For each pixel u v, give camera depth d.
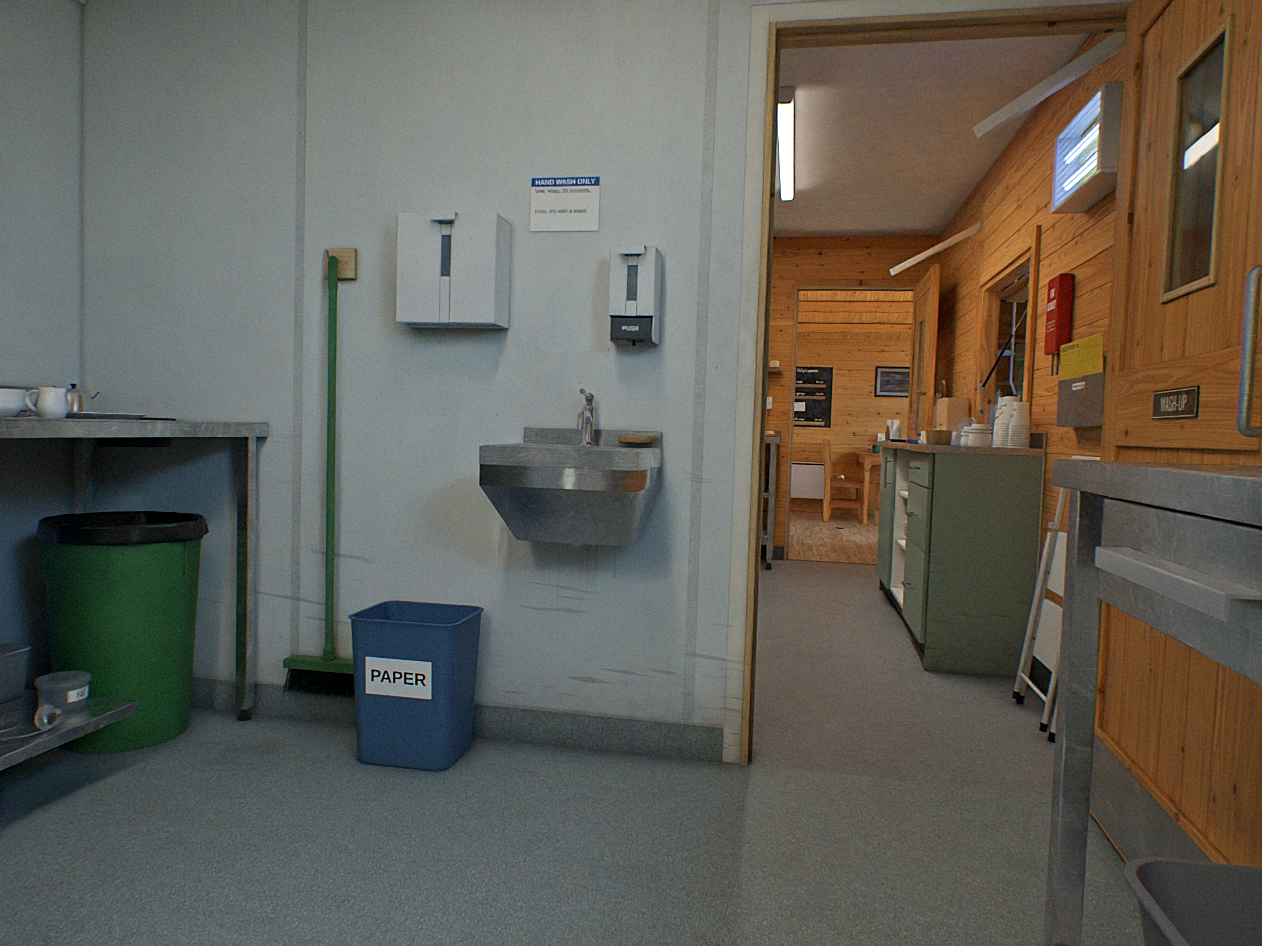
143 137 2.611
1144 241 1.924
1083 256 2.912
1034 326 3.459
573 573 2.417
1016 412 3.299
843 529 8.367
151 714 2.332
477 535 2.466
